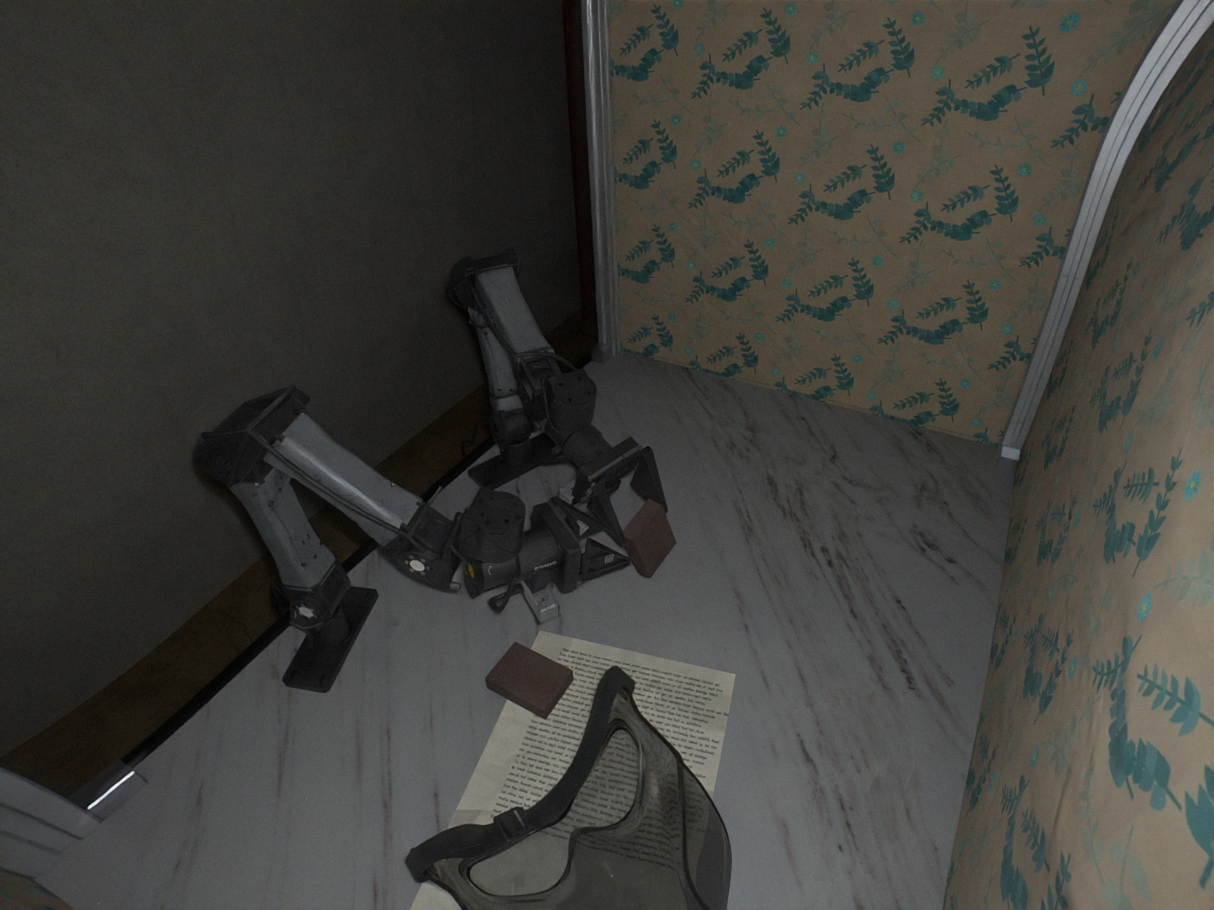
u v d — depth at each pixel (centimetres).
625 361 164.1
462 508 122.5
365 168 214.6
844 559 111.3
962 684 91.8
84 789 77.8
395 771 83.2
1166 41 86.9
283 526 82.2
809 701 90.7
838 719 88.4
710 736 86.9
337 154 203.0
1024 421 125.0
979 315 122.3
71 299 147.3
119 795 78.4
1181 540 41.2
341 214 211.7
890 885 71.0
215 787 80.3
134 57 147.1
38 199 139.4
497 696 92.0
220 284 180.5
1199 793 33.3
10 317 140.3
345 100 198.8
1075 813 44.3
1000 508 120.4
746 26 113.4
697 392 152.5
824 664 95.3
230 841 75.3
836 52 109.0
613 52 127.4
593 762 74.1
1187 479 43.1
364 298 230.5
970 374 129.3
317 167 197.9
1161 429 50.6
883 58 106.0
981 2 95.0
